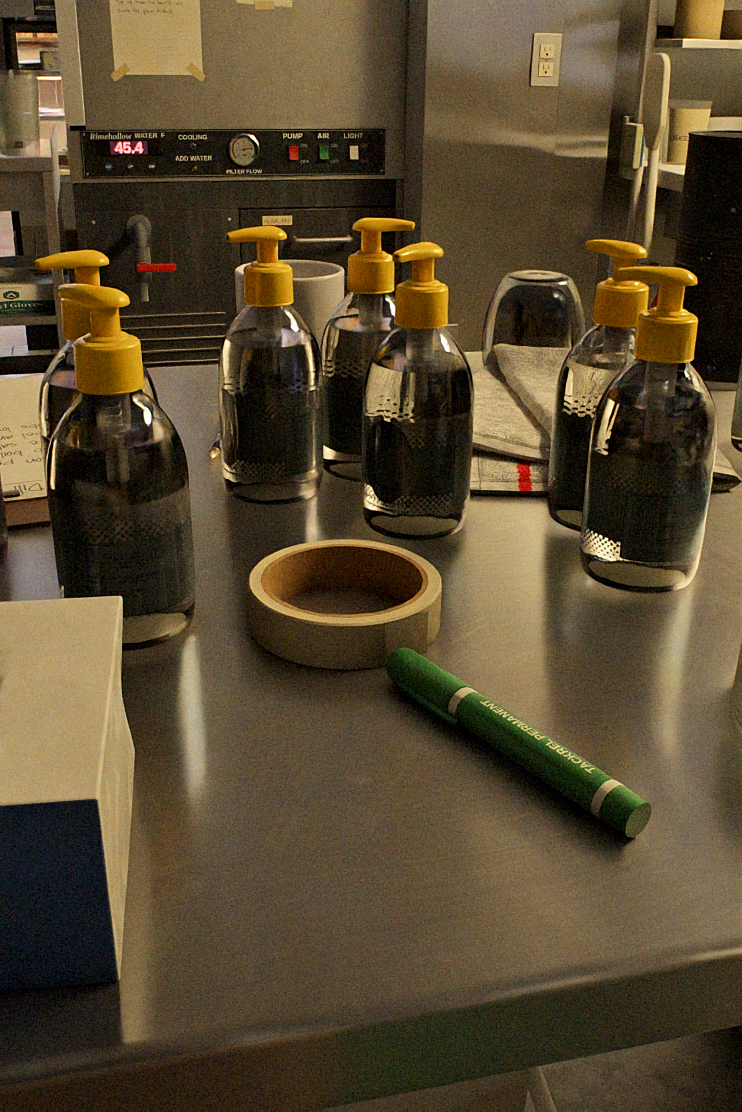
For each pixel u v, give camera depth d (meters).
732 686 0.493
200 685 0.488
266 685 0.489
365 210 2.766
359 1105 0.770
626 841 0.396
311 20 2.555
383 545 0.570
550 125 2.619
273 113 2.620
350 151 2.688
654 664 0.510
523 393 0.806
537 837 0.397
